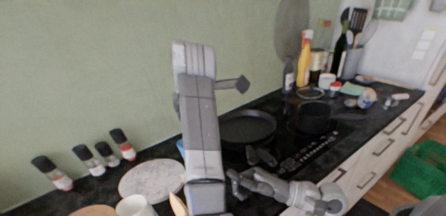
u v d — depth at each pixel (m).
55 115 0.630
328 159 0.776
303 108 0.927
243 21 0.862
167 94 0.815
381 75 1.225
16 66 0.530
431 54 1.027
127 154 0.782
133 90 0.731
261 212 0.627
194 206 0.326
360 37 1.195
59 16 0.534
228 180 0.724
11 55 0.516
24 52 0.527
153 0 0.639
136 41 0.665
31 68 0.549
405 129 1.407
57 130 0.651
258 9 0.877
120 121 0.756
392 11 1.007
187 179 0.304
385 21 1.081
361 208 1.768
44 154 0.662
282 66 1.143
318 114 0.950
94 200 0.688
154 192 0.678
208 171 0.304
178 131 0.933
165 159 0.790
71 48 0.578
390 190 1.887
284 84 1.126
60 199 0.697
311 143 0.846
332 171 0.772
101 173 0.739
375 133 0.888
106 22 0.596
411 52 1.075
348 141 0.845
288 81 1.114
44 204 0.685
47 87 0.587
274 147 0.839
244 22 0.867
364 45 1.203
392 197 1.833
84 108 0.667
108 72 0.659
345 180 1.053
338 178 0.822
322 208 0.368
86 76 0.629
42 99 0.593
